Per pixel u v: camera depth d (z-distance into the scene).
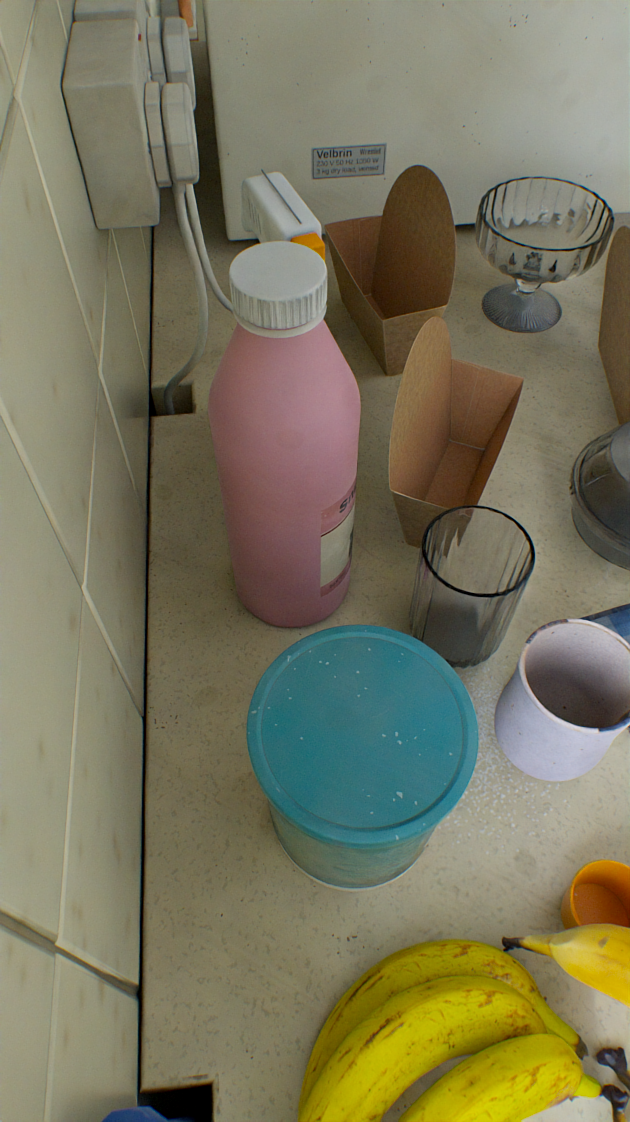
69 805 0.311
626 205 0.783
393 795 0.341
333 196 0.741
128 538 0.499
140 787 0.460
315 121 0.682
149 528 0.585
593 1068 0.385
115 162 0.453
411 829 0.331
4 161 0.302
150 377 0.738
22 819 0.253
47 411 0.331
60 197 0.394
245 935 0.421
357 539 0.575
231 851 0.447
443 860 0.443
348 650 0.383
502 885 0.435
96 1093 0.309
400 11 0.620
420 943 0.403
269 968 0.412
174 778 0.472
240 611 0.540
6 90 0.314
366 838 0.329
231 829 0.454
